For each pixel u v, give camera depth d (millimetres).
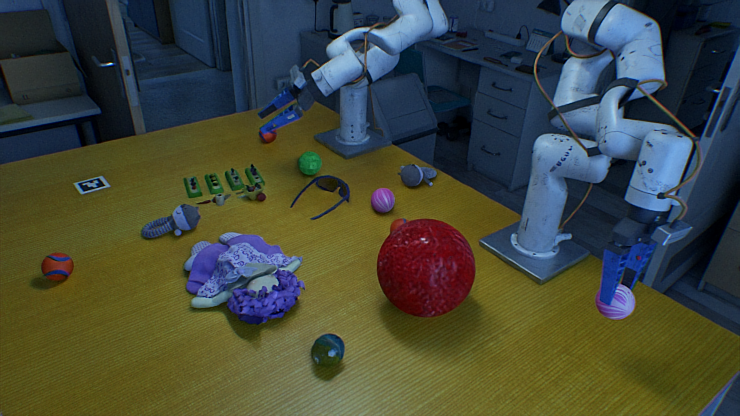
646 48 1053
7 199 1540
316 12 3424
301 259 1322
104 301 1196
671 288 2618
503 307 1226
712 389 1051
